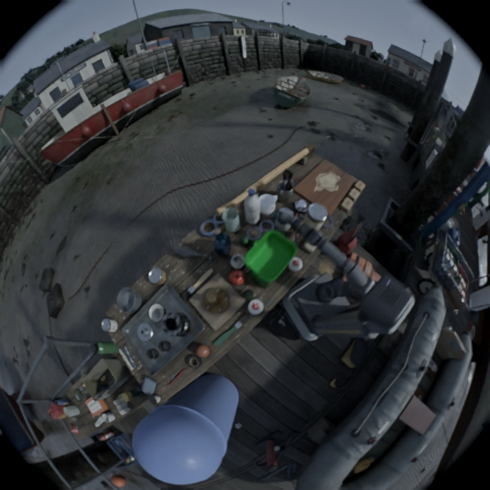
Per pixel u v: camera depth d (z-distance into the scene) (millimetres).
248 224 957
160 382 609
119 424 902
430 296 822
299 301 987
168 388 595
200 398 739
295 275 806
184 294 795
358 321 461
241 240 865
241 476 638
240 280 765
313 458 493
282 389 1142
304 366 1218
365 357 1058
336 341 1279
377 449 415
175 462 255
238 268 842
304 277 1589
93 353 853
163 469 214
